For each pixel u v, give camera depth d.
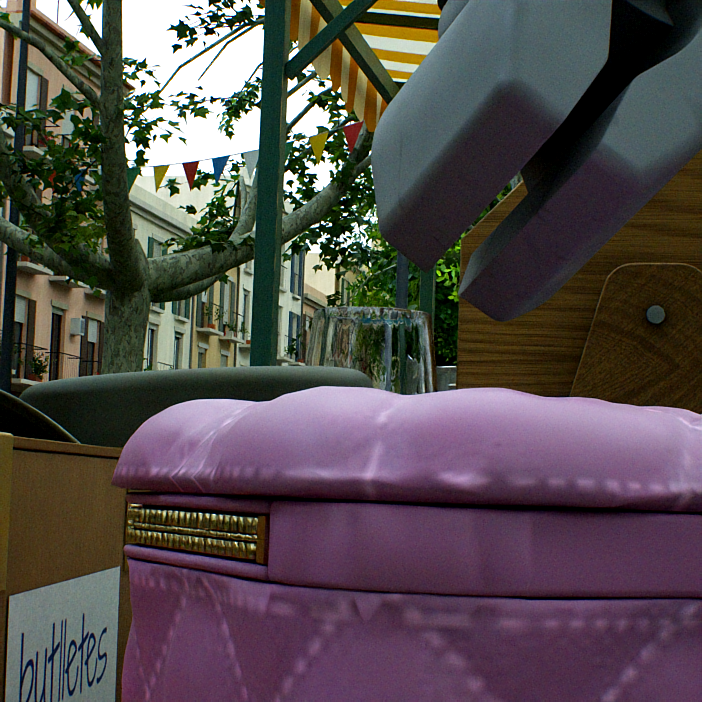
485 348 1.115
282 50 4.387
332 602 0.220
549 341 1.107
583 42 0.378
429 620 0.216
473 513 0.215
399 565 0.215
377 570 0.216
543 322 1.109
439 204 0.391
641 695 0.224
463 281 0.413
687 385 1.050
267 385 0.593
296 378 0.600
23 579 0.412
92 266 14.545
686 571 0.226
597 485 0.217
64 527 0.444
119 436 0.584
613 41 0.424
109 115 13.040
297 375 0.601
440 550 0.214
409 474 0.215
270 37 4.398
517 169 0.376
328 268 27.084
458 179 0.384
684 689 0.226
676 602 0.226
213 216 17.202
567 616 0.218
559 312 1.107
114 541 0.494
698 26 0.404
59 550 0.440
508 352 1.112
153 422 0.285
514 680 0.216
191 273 15.129
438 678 0.215
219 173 14.262
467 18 0.404
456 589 0.214
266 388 0.592
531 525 0.216
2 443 0.392
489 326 1.116
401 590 0.215
